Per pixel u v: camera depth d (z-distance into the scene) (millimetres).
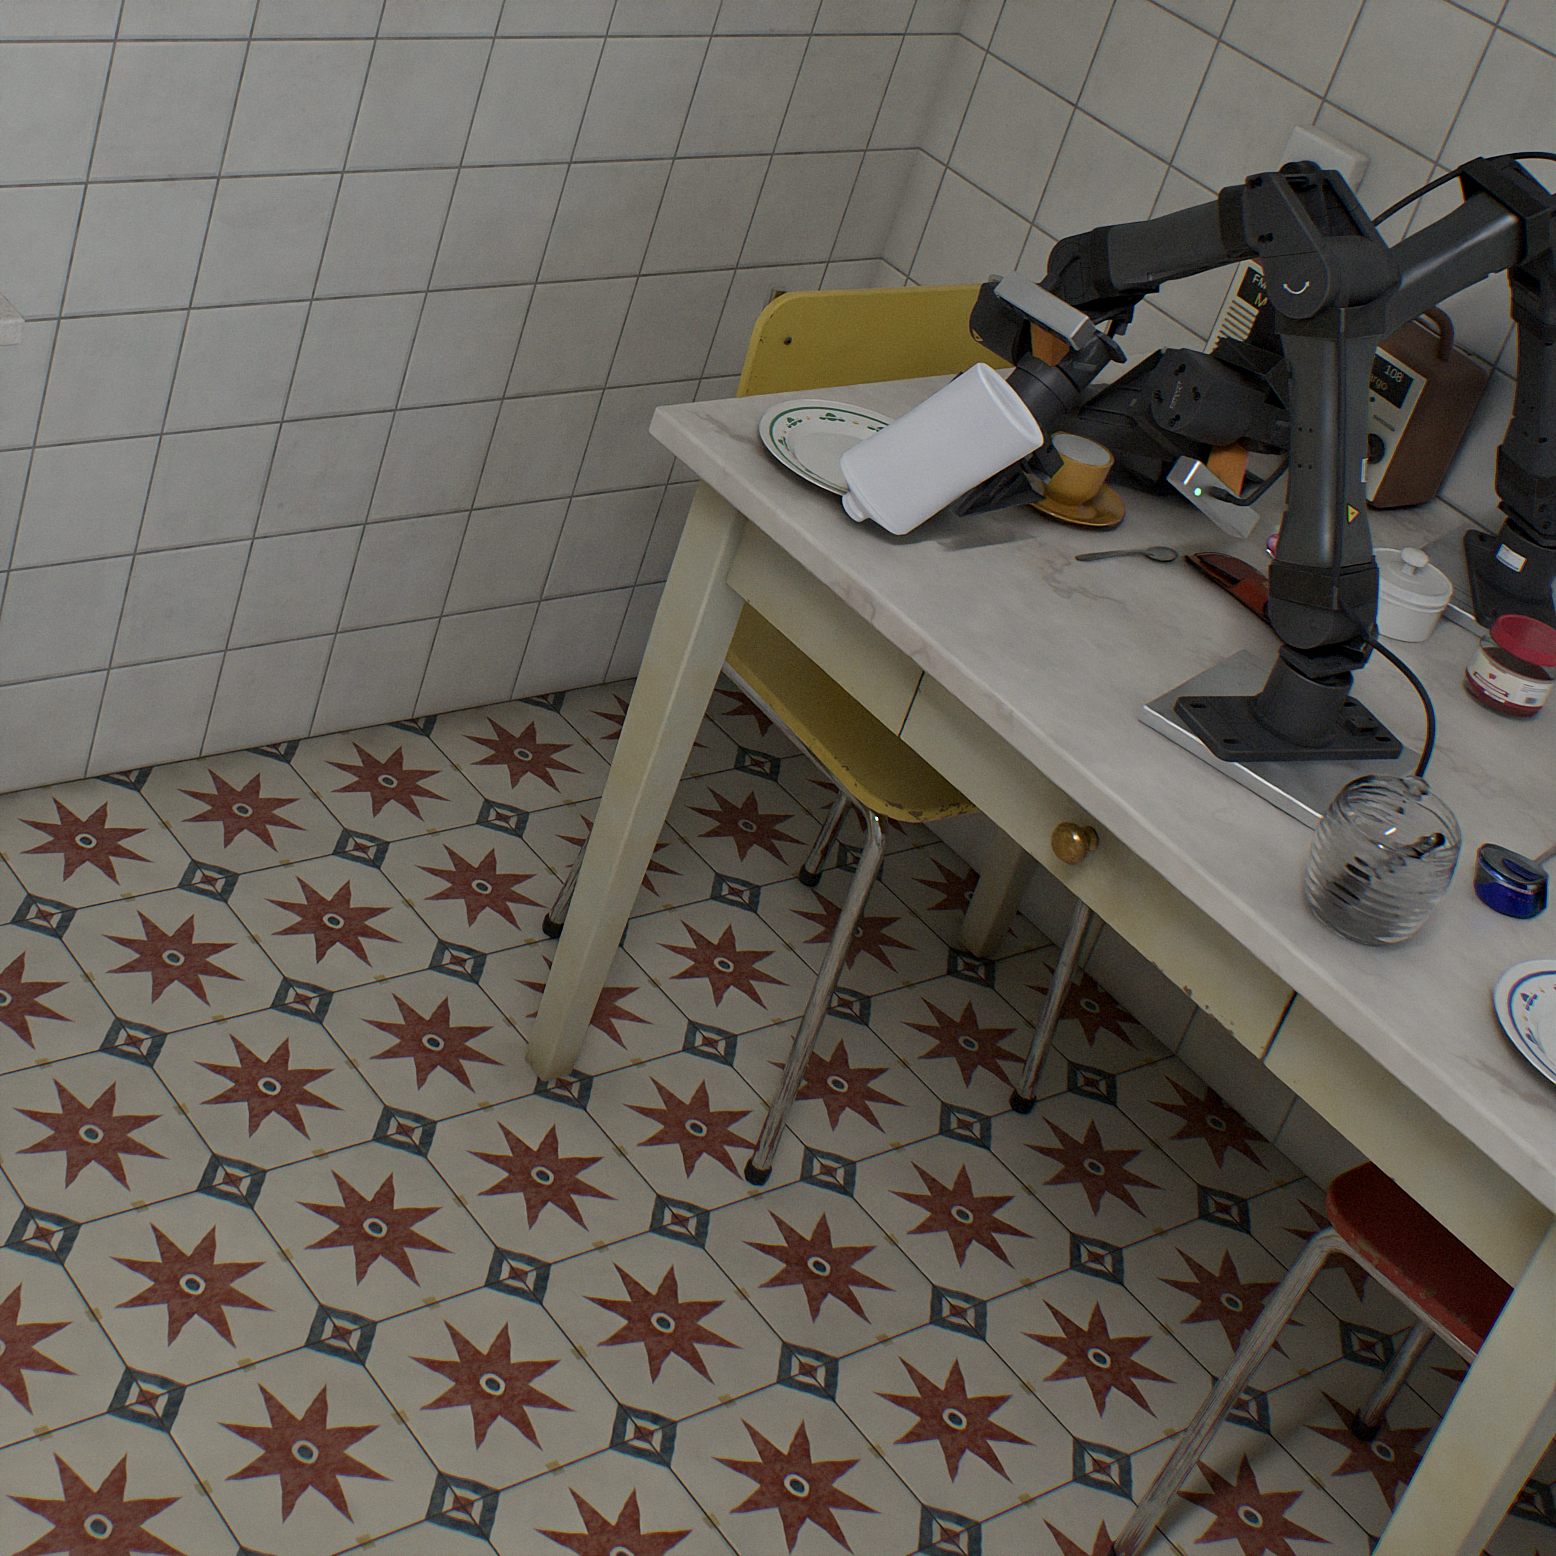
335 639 3262
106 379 2867
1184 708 2268
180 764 3215
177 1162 2657
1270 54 2973
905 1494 2514
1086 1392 2682
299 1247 2599
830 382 2842
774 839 3374
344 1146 2731
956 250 3360
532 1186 2746
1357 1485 2661
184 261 2844
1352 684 2428
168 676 3139
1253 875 2118
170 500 3003
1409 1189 2052
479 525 3300
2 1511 2265
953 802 2679
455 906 3107
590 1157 2802
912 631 2332
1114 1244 2879
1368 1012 1998
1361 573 2226
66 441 2879
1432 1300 2213
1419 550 2534
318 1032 2868
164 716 3168
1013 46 3261
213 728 3224
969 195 3336
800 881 3306
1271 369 2350
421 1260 2622
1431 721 2199
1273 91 2974
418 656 3360
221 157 2802
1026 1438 2610
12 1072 2709
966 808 2687
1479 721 2424
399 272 3019
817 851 3279
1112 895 2256
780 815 3422
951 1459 2564
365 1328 2531
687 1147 2851
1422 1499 2046
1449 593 2518
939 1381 2647
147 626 3080
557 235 3125
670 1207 2767
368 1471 2391
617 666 3586
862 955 3211
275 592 3166
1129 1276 2842
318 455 3092
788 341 2774
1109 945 3254
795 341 2790
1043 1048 2992
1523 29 2732
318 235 2927
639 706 2699
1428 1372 2824
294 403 3032
